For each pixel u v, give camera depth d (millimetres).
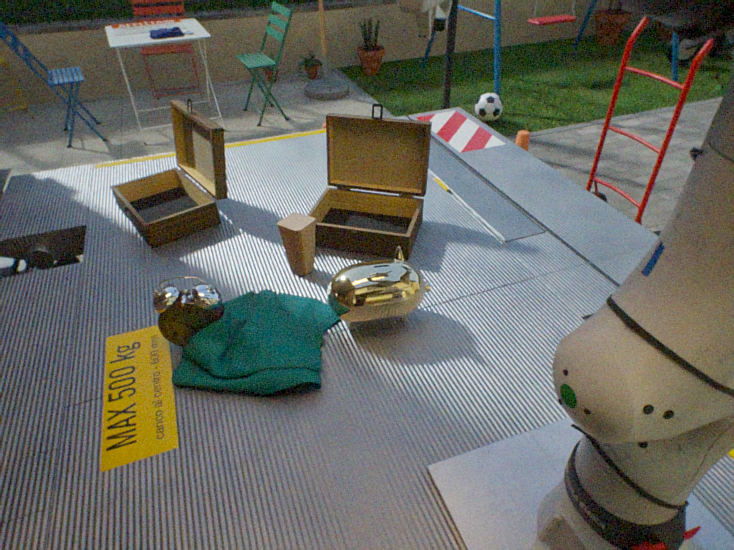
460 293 1057
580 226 1255
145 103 4569
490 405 829
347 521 681
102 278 1115
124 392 861
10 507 706
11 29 4253
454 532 668
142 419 817
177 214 1203
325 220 1276
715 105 4306
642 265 408
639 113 4183
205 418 817
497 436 782
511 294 1052
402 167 1252
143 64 4728
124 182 1337
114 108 4473
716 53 323
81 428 806
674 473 476
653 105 4324
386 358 914
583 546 568
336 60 5347
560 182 1441
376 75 5157
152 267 1145
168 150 3748
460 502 690
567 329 967
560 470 725
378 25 4972
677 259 370
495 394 846
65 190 1443
